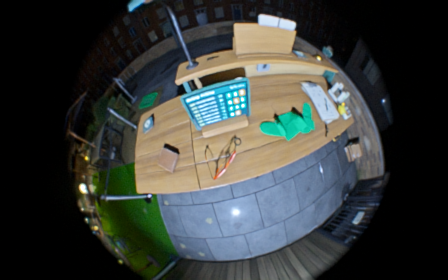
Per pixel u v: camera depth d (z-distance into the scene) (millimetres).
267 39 301
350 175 839
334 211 691
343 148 1093
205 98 323
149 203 1091
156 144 447
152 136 469
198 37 3762
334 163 1049
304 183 1060
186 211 1079
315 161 1144
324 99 433
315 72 542
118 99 1553
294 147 374
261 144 396
